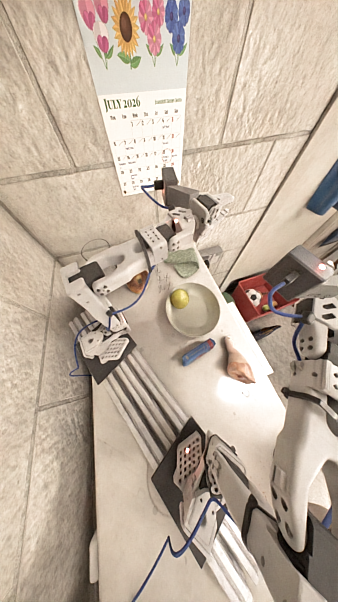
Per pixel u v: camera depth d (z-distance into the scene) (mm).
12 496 225
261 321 1325
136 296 489
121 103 282
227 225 662
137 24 225
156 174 400
